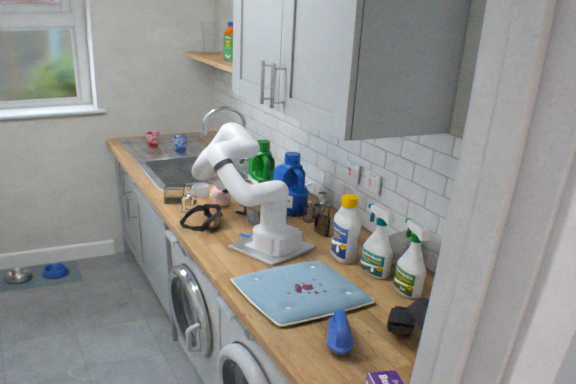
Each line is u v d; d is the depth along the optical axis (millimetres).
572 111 445
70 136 3145
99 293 3108
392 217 1669
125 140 3200
